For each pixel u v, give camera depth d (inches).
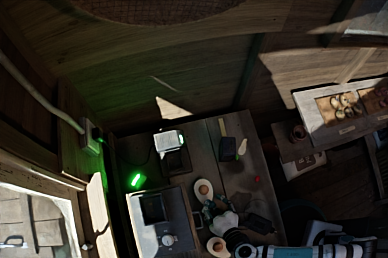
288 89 43.49
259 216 33.93
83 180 23.12
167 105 38.56
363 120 39.25
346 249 20.89
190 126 39.78
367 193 67.68
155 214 24.52
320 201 67.53
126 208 33.66
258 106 48.07
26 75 17.83
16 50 15.93
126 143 38.74
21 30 14.02
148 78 30.29
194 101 39.56
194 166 37.59
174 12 15.89
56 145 22.67
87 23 16.50
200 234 34.09
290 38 28.27
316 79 41.81
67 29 16.24
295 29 26.54
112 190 34.48
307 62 35.04
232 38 26.51
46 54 17.79
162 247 23.32
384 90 39.94
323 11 23.48
